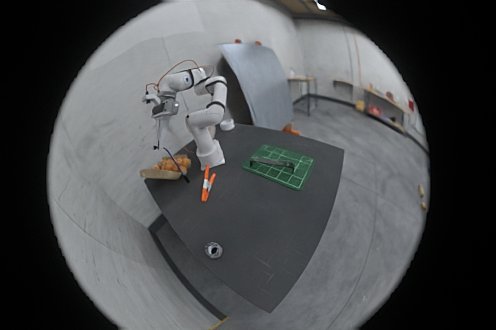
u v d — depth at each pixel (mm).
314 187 456
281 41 1589
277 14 1029
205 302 667
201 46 821
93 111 413
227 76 1254
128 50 351
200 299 669
